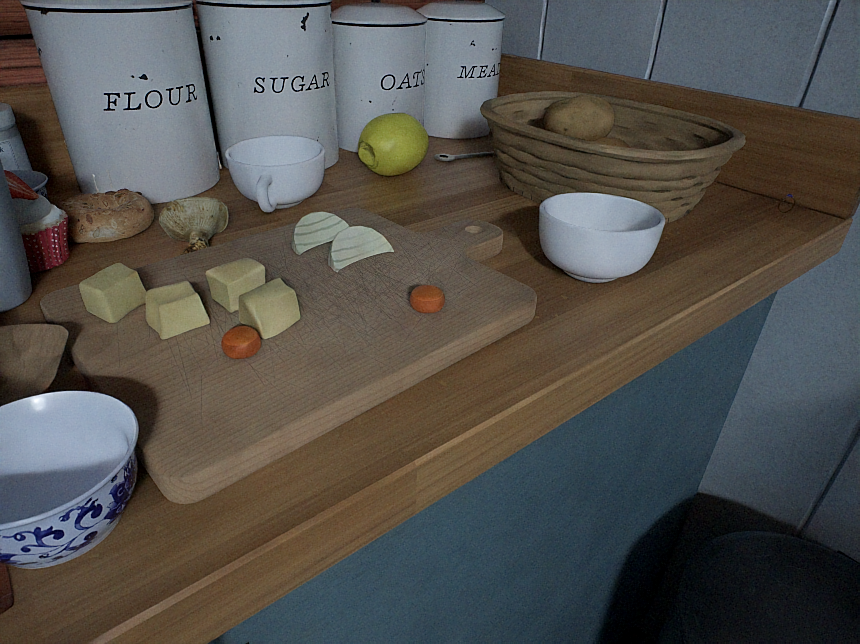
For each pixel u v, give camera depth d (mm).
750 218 635
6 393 348
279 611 374
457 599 538
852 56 619
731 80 720
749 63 698
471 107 854
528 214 628
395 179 715
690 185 572
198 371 349
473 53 814
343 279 451
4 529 226
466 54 813
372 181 706
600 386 422
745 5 682
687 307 468
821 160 636
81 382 369
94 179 608
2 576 254
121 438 290
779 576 668
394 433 337
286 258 480
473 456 352
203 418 314
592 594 816
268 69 642
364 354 368
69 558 260
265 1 606
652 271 521
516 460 489
